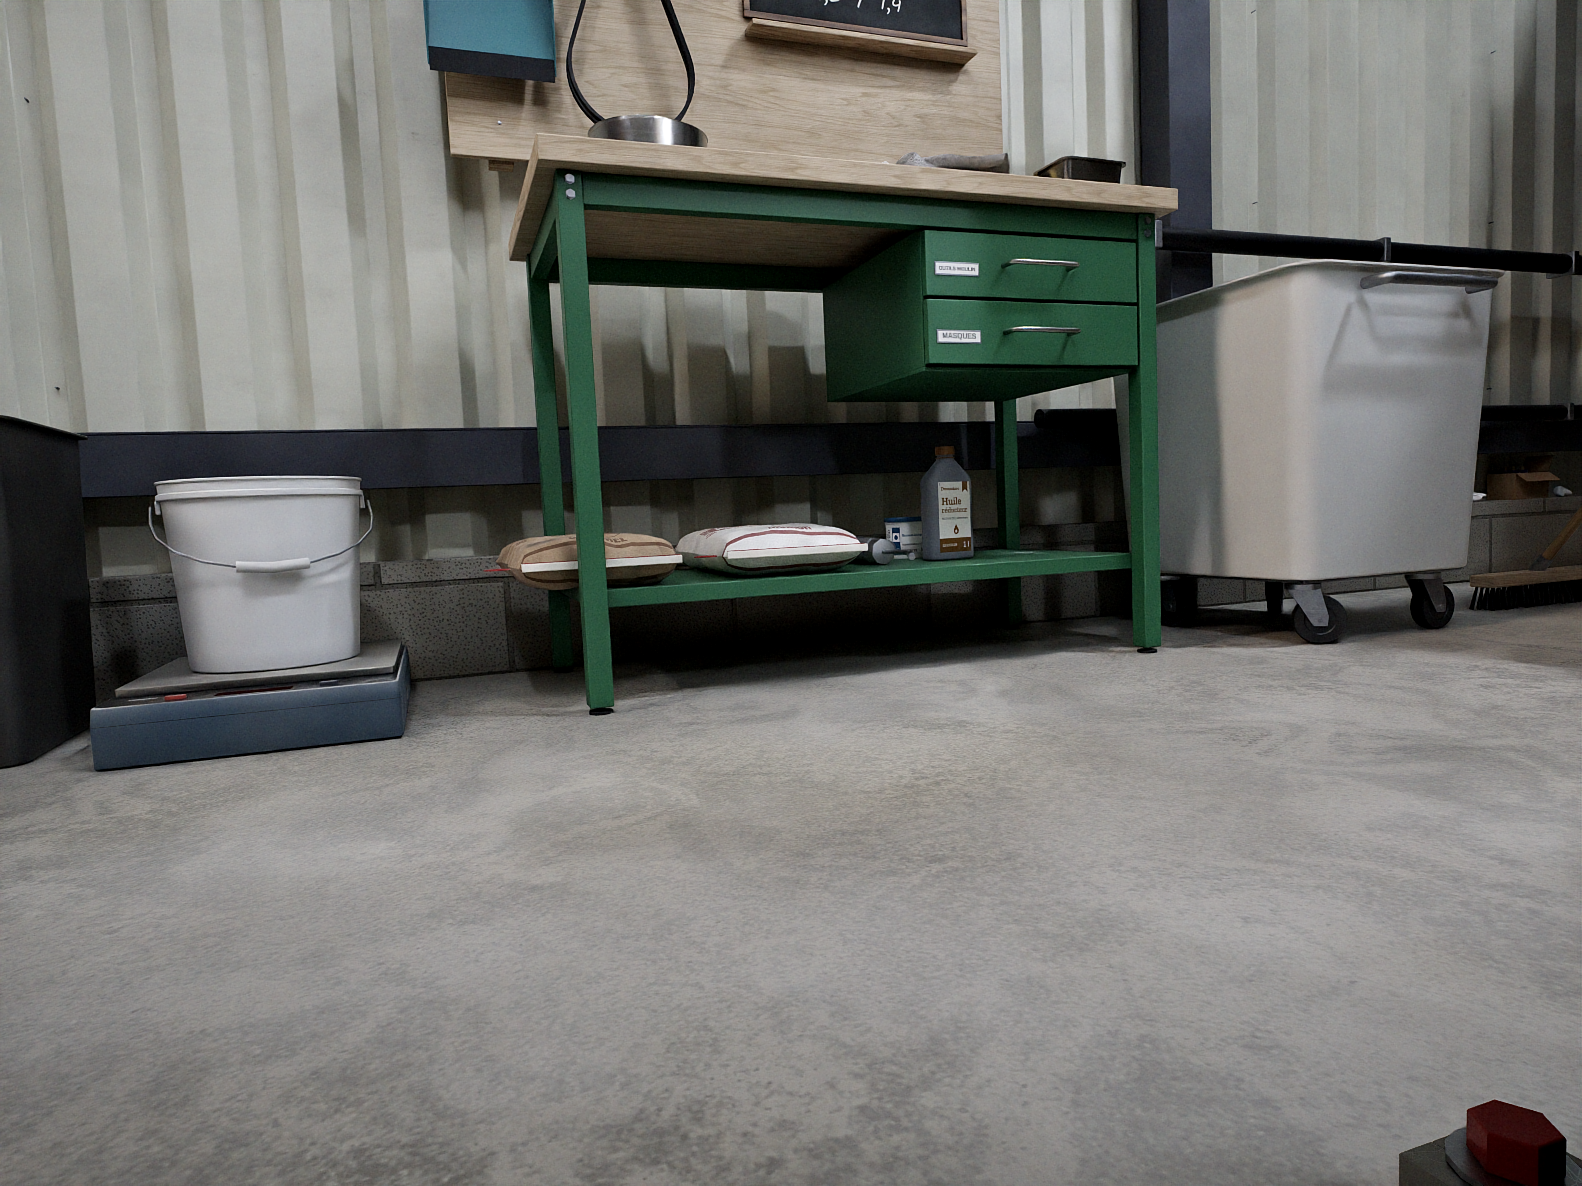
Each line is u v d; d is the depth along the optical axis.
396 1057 0.586
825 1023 0.603
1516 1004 0.588
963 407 2.607
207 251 1.955
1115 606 2.629
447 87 1.984
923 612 2.430
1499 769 1.068
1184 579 2.703
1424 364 1.952
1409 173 3.095
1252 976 0.637
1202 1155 0.467
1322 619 1.968
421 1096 0.545
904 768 1.184
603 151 1.511
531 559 1.604
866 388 2.015
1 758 1.400
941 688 1.693
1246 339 1.967
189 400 1.992
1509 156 3.210
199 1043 0.613
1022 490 2.687
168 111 1.935
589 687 1.584
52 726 1.519
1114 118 2.670
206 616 1.535
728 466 2.237
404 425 2.132
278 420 2.052
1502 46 3.192
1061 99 2.609
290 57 1.985
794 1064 0.559
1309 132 2.955
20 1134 0.526
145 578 1.854
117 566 1.935
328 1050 0.598
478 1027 0.617
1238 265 2.846
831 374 2.182
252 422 2.001
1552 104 3.262
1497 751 1.140
